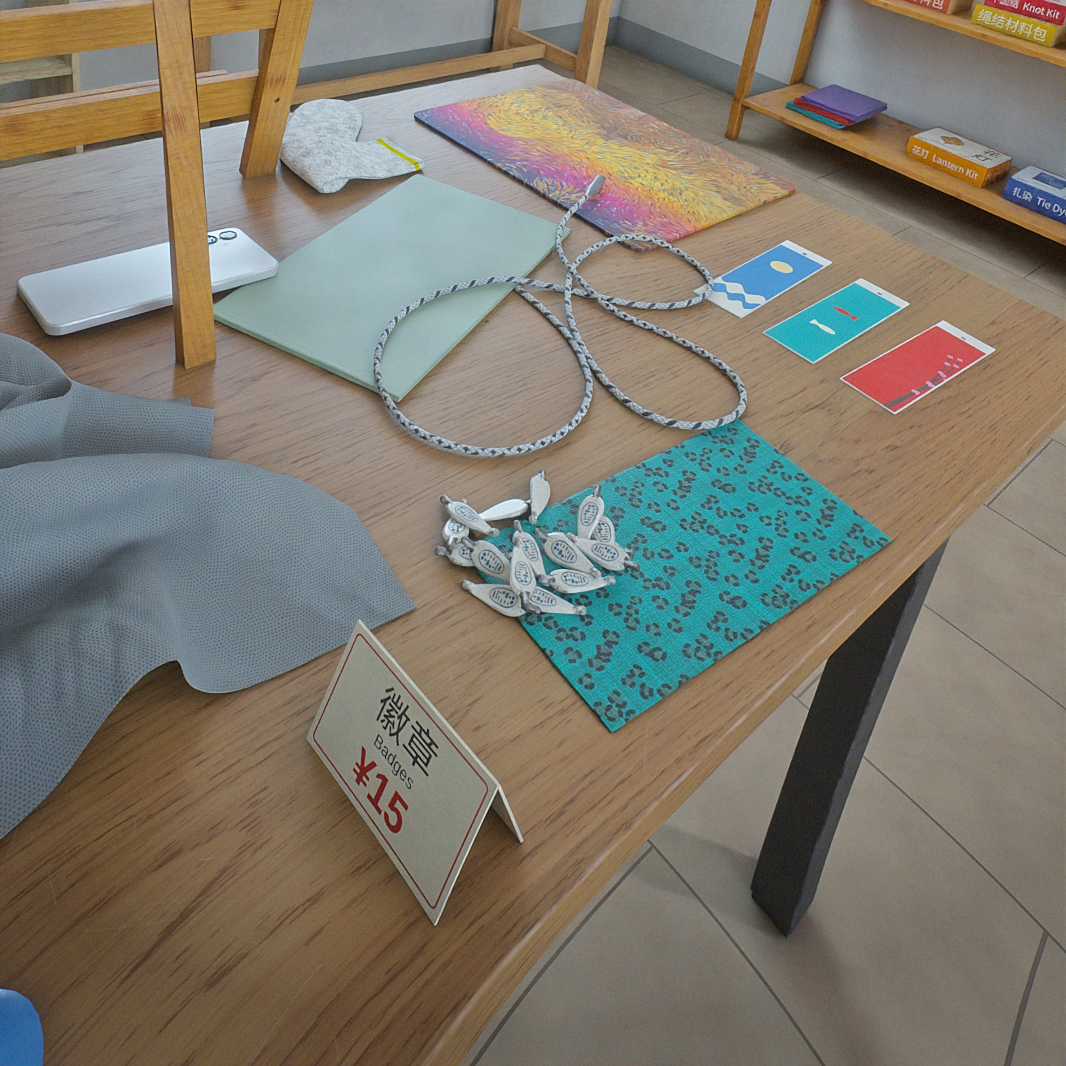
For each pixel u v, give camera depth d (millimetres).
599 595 531
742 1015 1042
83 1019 358
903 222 2744
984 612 1536
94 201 830
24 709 422
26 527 470
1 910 379
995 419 721
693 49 3584
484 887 398
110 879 387
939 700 1385
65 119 751
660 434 657
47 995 362
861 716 966
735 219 952
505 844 413
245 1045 354
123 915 379
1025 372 781
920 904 1155
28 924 376
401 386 659
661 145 1081
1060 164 2760
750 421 682
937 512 625
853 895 1148
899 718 1351
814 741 1014
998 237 2737
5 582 472
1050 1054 1087
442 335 715
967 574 1602
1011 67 2807
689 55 3601
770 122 3301
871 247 938
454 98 1136
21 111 726
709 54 3537
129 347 667
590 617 518
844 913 1131
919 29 2977
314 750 438
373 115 1063
